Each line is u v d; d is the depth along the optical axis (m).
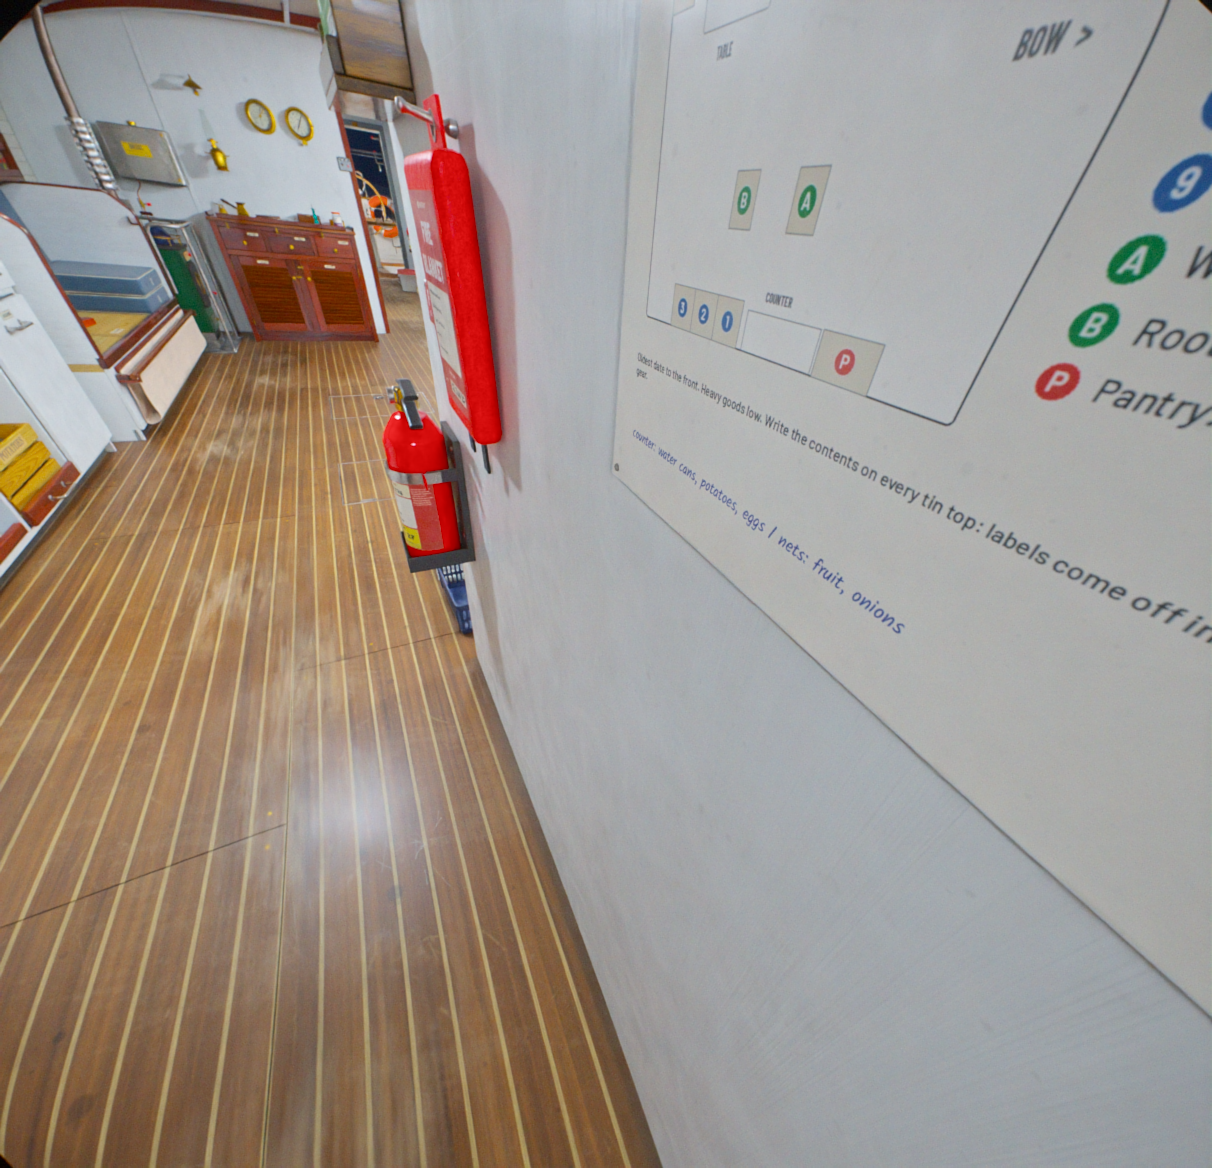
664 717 0.371
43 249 3.413
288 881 1.000
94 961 0.893
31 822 1.071
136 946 0.911
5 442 1.810
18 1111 0.751
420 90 0.579
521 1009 0.863
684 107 0.205
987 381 0.129
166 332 3.305
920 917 0.195
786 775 0.251
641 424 0.294
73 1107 0.759
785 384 0.189
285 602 1.675
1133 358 0.106
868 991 0.234
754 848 0.296
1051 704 0.133
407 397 0.796
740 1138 0.429
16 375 1.923
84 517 2.003
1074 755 0.132
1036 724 0.138
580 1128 0.763
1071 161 0.109
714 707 0.301
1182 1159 0.137
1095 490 0.115
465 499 0.980
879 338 0.152
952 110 0.125
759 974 0.328
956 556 0.146
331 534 2.033
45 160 3.803
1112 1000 0.143
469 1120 0.763
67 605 1.596
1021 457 0.126
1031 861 0.152
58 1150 0.724
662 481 0.288
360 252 4.781
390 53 0.578
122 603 1.619
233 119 4.049
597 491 0.387
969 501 0.139
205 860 1.024
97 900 0.964
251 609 1.636
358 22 0.558
